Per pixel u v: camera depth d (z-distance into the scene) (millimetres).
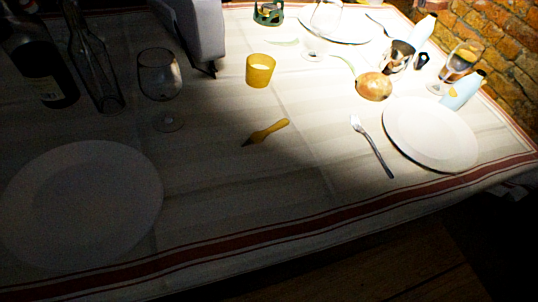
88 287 398
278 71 762
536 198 1272
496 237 1443
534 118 1211
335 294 737
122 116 593
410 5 1815
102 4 1063
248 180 556
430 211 745
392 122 703
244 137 615
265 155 597
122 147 527
